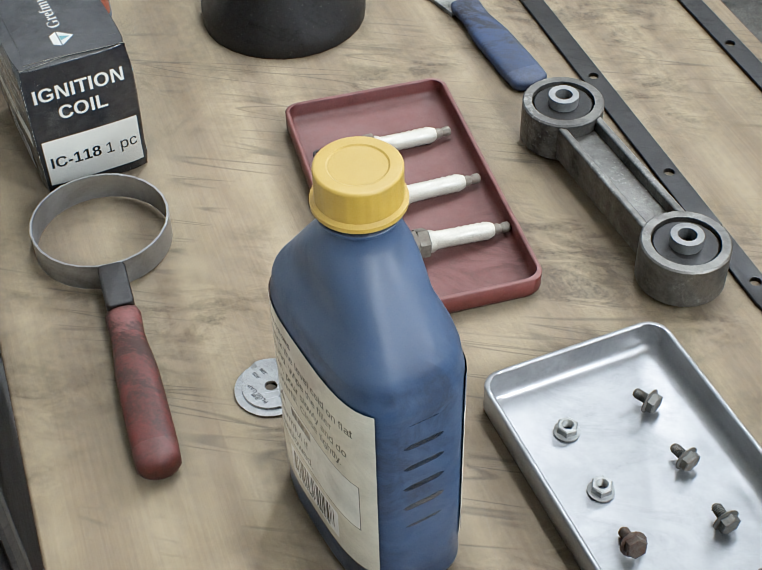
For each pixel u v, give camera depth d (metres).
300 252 0.529
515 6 0.964
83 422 0.697
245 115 0.879
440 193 0.805
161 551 0.640
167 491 0.665
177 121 0.876
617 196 0.769
